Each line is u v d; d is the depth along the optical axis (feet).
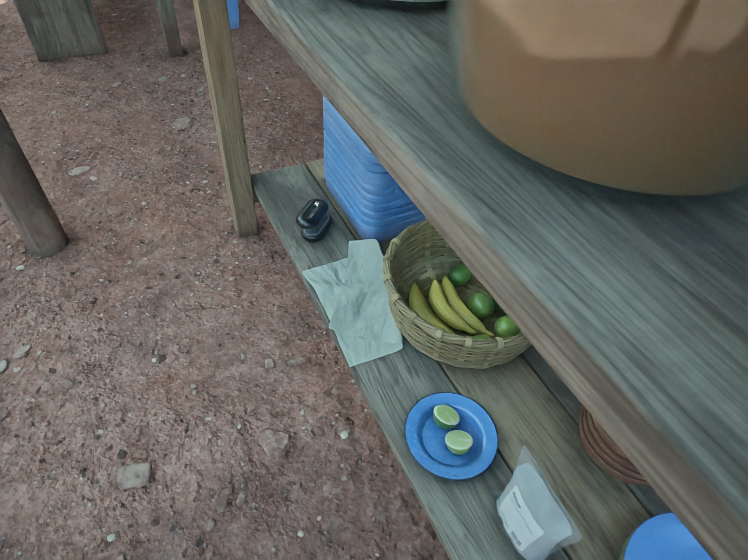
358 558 2.843
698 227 0.814
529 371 3.130
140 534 2.864
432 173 0.873
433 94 1.068
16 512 2.901
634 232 0.796
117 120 5.766
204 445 3.244
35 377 3.493
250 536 2.892
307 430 3.356
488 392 3.012
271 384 3.577
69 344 3.696
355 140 3.368
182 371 3.607
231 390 3.519
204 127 5.775
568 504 2.591
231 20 7.575
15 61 6.591
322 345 3.825
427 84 1.097
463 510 2.541
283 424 3.373
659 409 0.582
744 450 0.553
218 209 4.807
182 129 5.697
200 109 6.051
